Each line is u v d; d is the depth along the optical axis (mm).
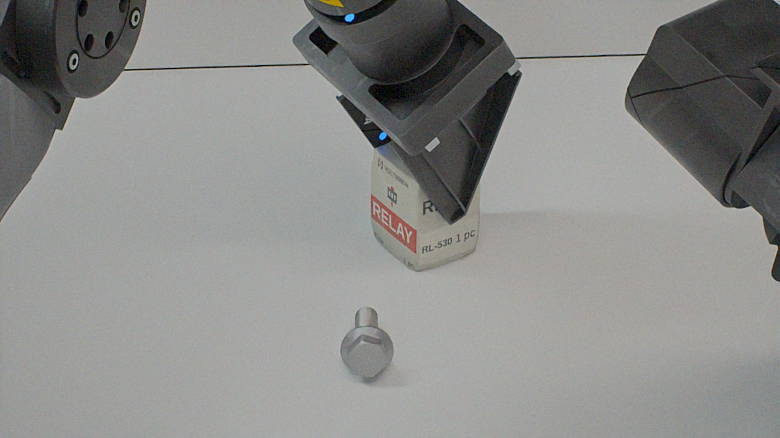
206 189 1141
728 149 767
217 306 1041
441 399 976
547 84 1253
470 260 1081
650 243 1098
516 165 1168
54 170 1156
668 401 977
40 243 1090
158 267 1072
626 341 1019
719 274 1072
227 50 1262
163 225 1107
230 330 1023
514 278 1067
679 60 773
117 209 1121
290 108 1222
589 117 1217
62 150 1176
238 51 1263
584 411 969
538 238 1101
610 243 1097
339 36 955
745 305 1048
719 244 1098
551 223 1114
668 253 1089
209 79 1253
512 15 1266
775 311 1043
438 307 1043
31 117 640
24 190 1137
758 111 750
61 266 1071
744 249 1094
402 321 1032
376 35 949
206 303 1043
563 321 1033
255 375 991
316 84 1249
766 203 760
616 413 968
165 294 1050
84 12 635
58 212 1118
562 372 996
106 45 656
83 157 1169
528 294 1054
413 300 1048
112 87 1243
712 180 779
